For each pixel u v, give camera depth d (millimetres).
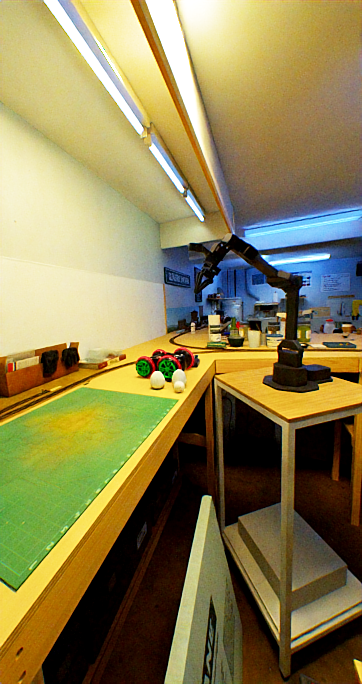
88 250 1448
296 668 833
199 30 749
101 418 680
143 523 1163
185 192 1664
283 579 760
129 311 1866
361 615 961
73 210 1331
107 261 1630
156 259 2414
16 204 1018
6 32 725
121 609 950
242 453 2028
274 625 856
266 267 819
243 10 704
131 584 1034
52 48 776
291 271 5927
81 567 325
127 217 1881
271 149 1363
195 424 2563
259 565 1024
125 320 1809
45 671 673
